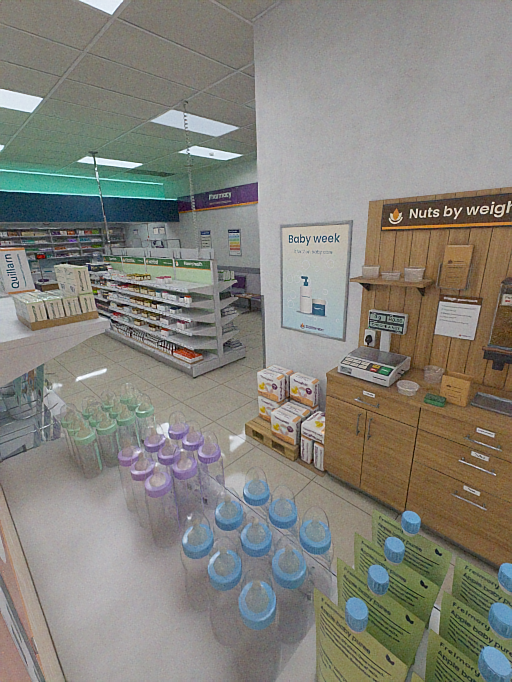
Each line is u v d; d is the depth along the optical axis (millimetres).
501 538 1609
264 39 2307
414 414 1766
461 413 1596
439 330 1958
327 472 2473
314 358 2737
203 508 692
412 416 1778
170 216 8917
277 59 2275
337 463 2263
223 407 3466
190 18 2287
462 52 1577
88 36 2445
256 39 2352
